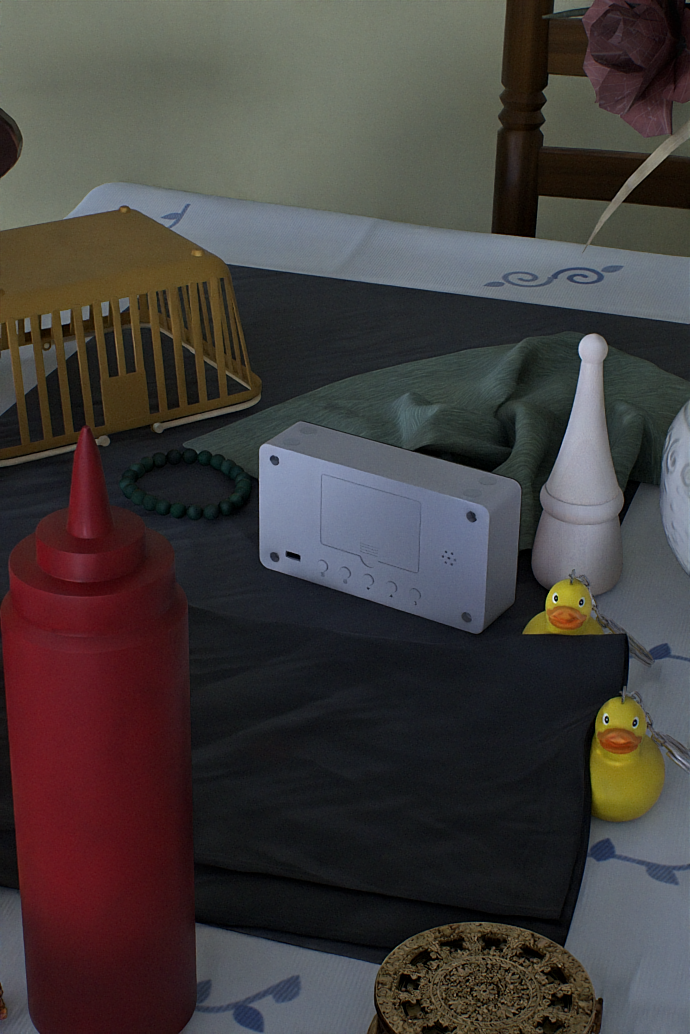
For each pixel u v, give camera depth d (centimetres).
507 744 80.6
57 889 62.1
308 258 131.2
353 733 81.3
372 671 85.5
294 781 78.3
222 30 199.7
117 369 114.5
